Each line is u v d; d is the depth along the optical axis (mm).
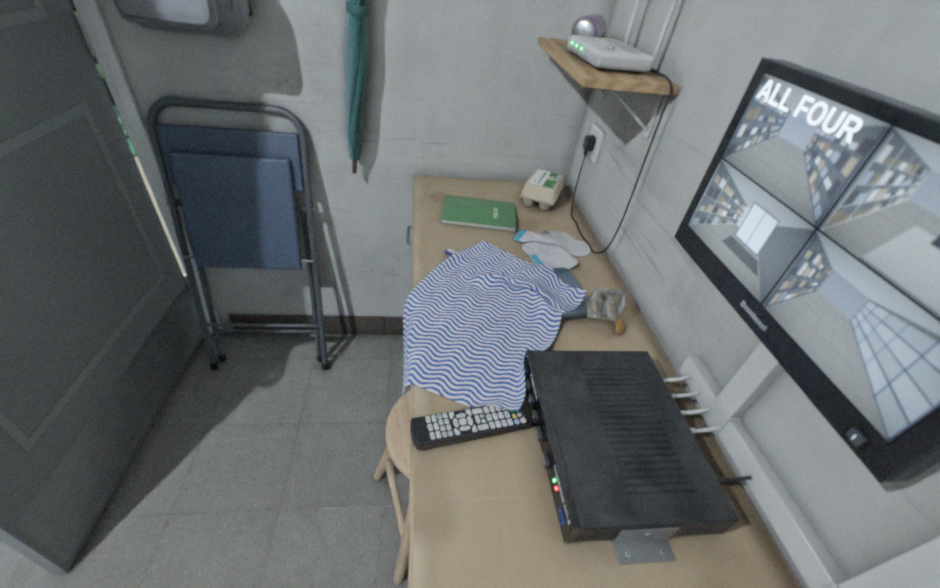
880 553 474
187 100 1183
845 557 512
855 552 500
